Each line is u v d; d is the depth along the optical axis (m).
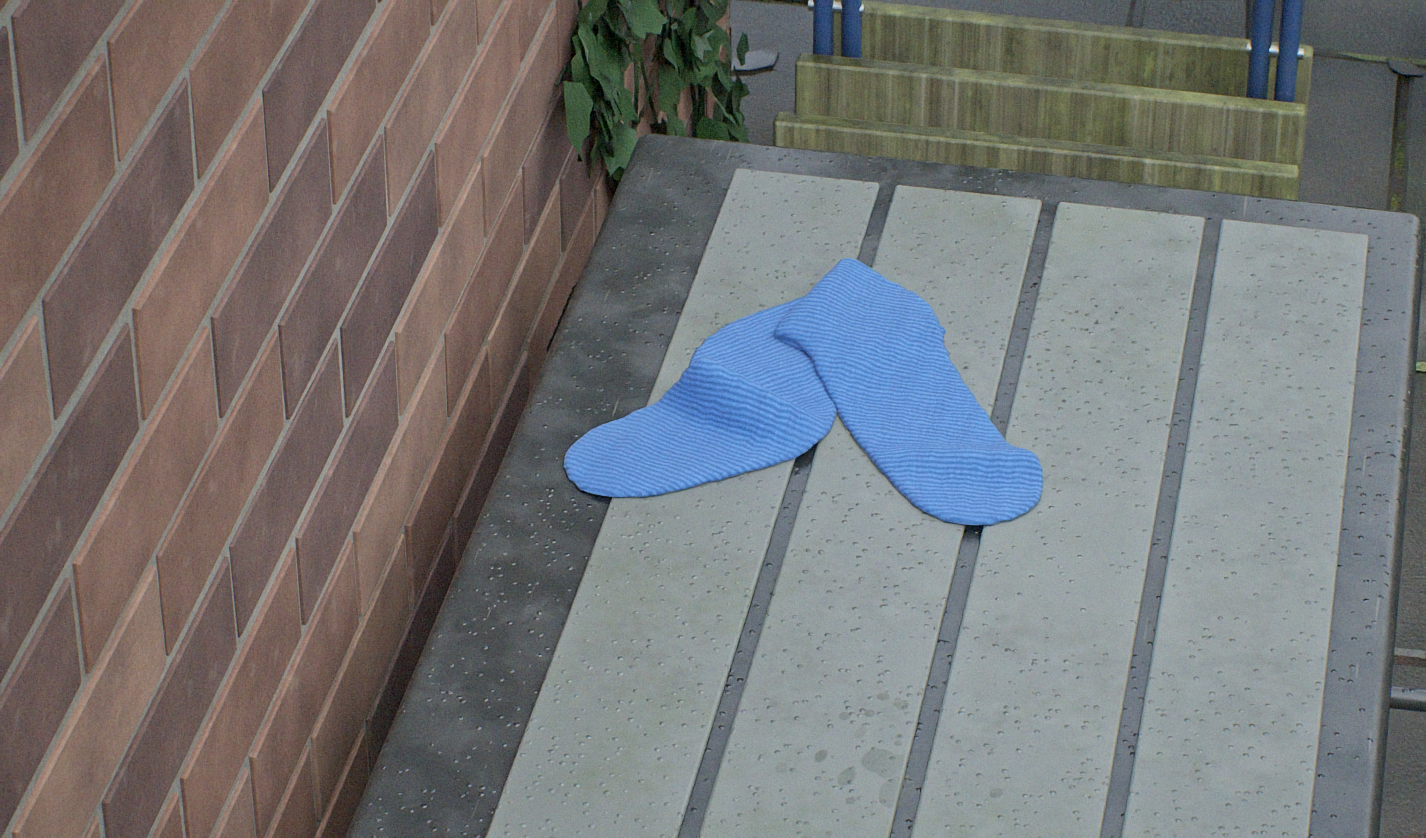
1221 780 2.142
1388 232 2.643
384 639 2.447
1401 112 4.002
